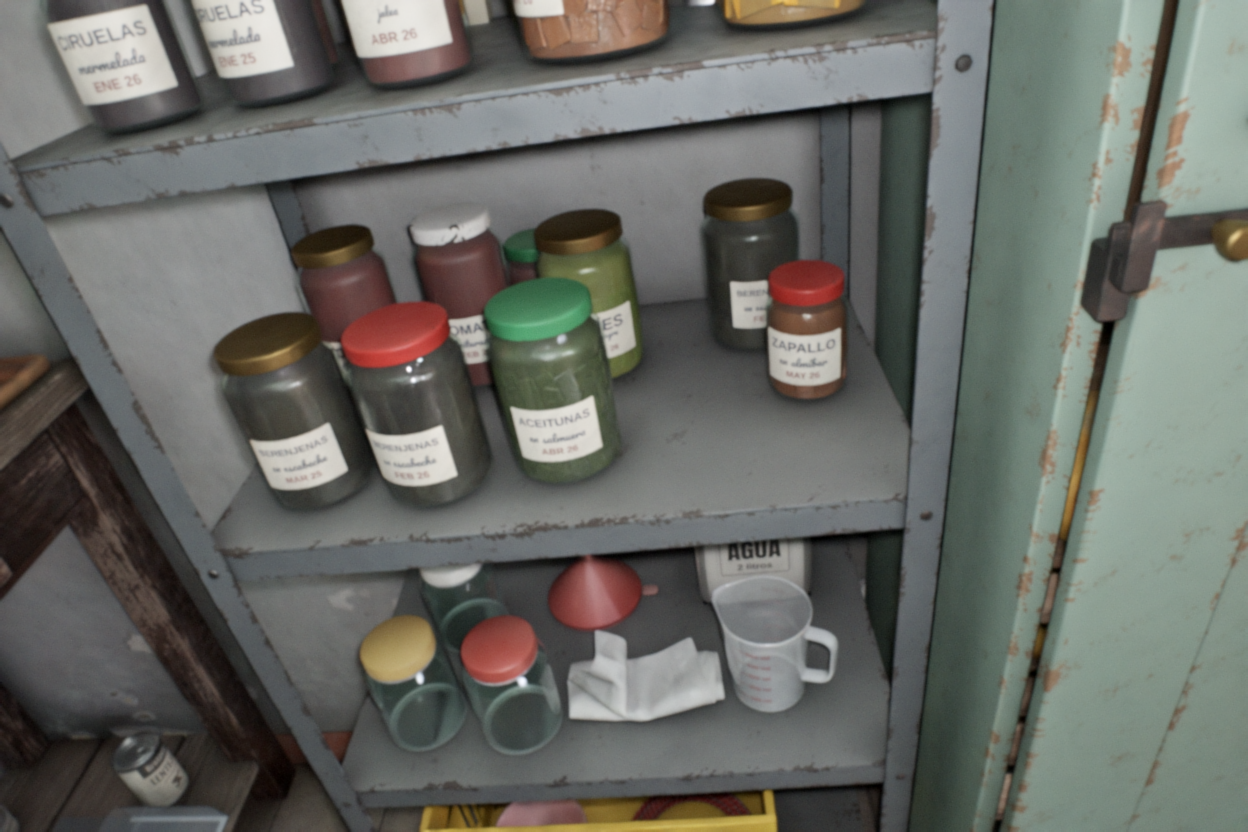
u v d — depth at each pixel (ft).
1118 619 1.765
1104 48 1.232
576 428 2.059
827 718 2.710
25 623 4.184
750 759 2.625
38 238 1.636
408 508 2.184
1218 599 1.740
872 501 1.958
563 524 2.038
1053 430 1.582
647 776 2.627
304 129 1.513
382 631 2.766
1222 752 2.038
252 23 1.582
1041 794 2.140
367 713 2.997
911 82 1.431
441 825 3.273
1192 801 2.162
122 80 1.604
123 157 1.551
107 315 3.151
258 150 1.537
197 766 4.375
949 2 1.346
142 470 1.965
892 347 2.804
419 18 1.531
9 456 2.842
